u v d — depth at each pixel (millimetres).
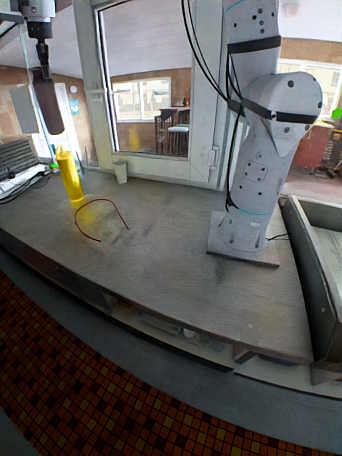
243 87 339
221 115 600
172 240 517
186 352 725
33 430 492
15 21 335
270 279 383
